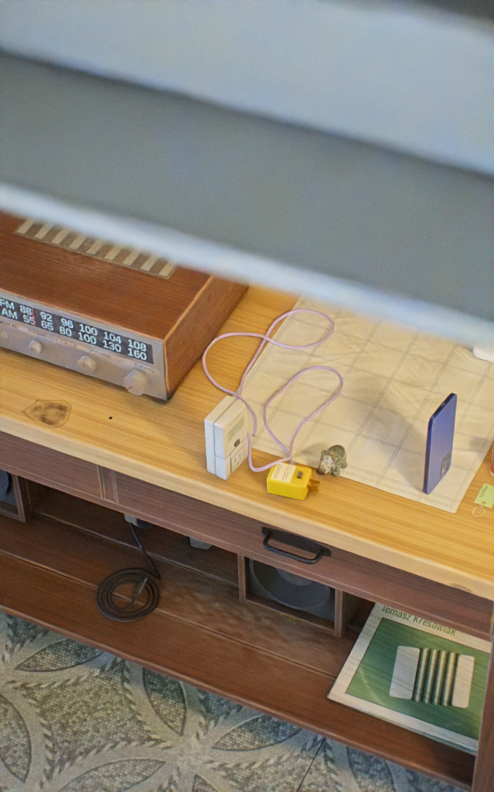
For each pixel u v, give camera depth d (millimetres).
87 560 3272
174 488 2547
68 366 2681
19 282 2651
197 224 376
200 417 2616
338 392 2641
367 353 2713
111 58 414
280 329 2762
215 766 3149
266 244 370
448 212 377
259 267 368
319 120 397
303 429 2589
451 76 372
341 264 364
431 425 2368
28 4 415
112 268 2671
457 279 360
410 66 375
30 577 3243
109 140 401
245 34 390
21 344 2700
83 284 2643
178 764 3154
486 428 2581
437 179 386
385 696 2998
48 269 2673
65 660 3341
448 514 2453
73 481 2725
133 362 2599
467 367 2682
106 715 3241
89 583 3229
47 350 2679
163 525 2695
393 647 3079
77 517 3356
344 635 3120
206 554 3276
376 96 385
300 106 397
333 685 3025
